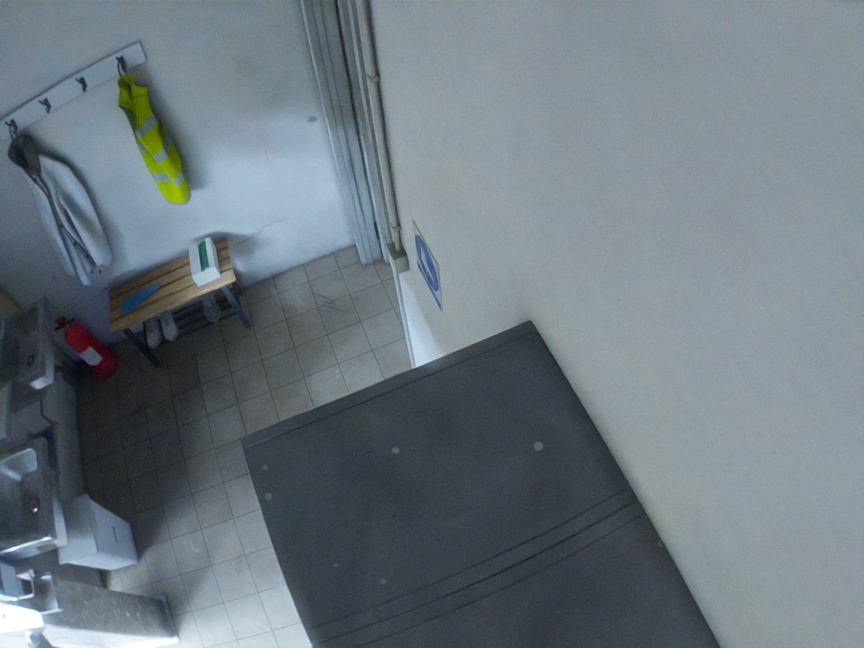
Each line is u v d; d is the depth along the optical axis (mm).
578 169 479
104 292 2490
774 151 252
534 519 605
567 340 661
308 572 567
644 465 567
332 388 2668
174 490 2333
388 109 1102
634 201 414
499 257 791
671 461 502
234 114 2130
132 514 2239
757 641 407
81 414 2545
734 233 314
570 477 633
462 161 782
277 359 2763
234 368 2732
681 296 399
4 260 1932
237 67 1951
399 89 956
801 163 236
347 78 2075
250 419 2568
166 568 2096
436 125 831
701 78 283
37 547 1368
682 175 343
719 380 384
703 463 442
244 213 2611
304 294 2996
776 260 284
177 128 2027
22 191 1754
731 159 290
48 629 1107
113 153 1930
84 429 2492
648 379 497
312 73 2159
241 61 1938
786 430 318
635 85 348
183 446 2471
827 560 291
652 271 427
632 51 333
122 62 1619
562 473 636
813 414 287
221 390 2658
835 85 191
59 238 1880
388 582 563
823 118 208
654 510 576
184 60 1792
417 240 1314
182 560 2129
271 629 1974
